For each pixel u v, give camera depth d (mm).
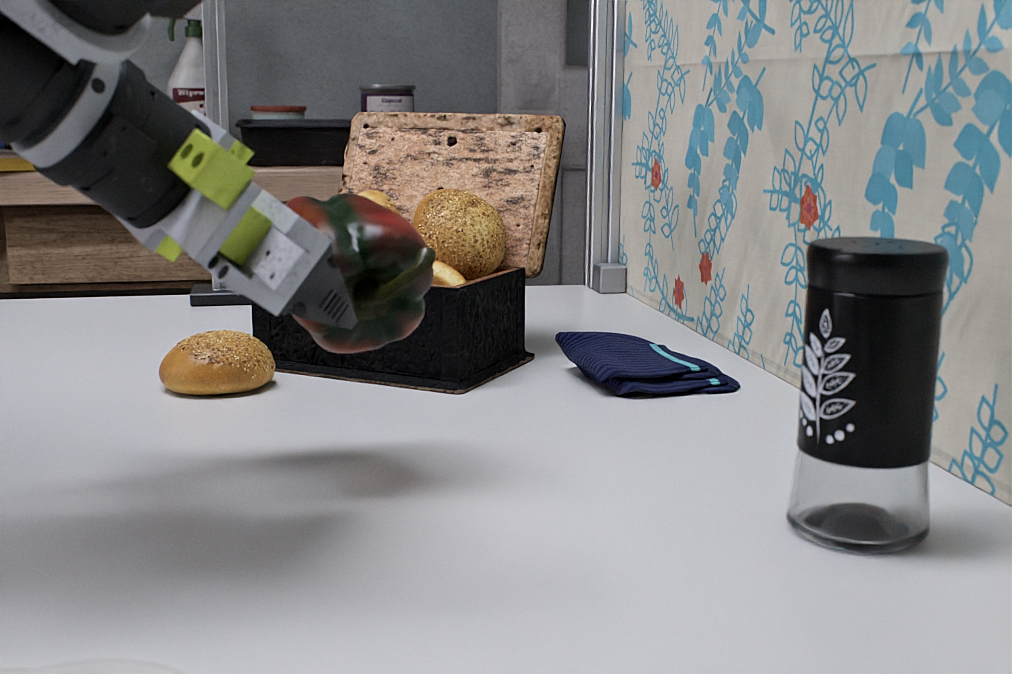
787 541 540
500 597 478
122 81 492
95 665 381
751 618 460
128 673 377
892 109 686
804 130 798
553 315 1076
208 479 617
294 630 446
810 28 784
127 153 489
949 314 637
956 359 632
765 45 854
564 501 590
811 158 790
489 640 440
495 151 916
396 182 946
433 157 936
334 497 593
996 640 442
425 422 727
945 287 640
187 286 1845
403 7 2350
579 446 682
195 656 425
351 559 515
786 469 643
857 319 506
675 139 1044
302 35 2323
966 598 480
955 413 634
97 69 485
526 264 888
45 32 435
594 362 799
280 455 659
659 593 483
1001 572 506
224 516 564
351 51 2347
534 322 1043
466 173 922
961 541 541
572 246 2289
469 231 848
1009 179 581
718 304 960
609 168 1204
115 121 481
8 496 588
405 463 648
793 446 685
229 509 574
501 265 896
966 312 621
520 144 908
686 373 806
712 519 567
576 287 1229
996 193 592
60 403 762
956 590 487
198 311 1079
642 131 1132
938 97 639
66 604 466
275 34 2312
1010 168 580
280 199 1777
